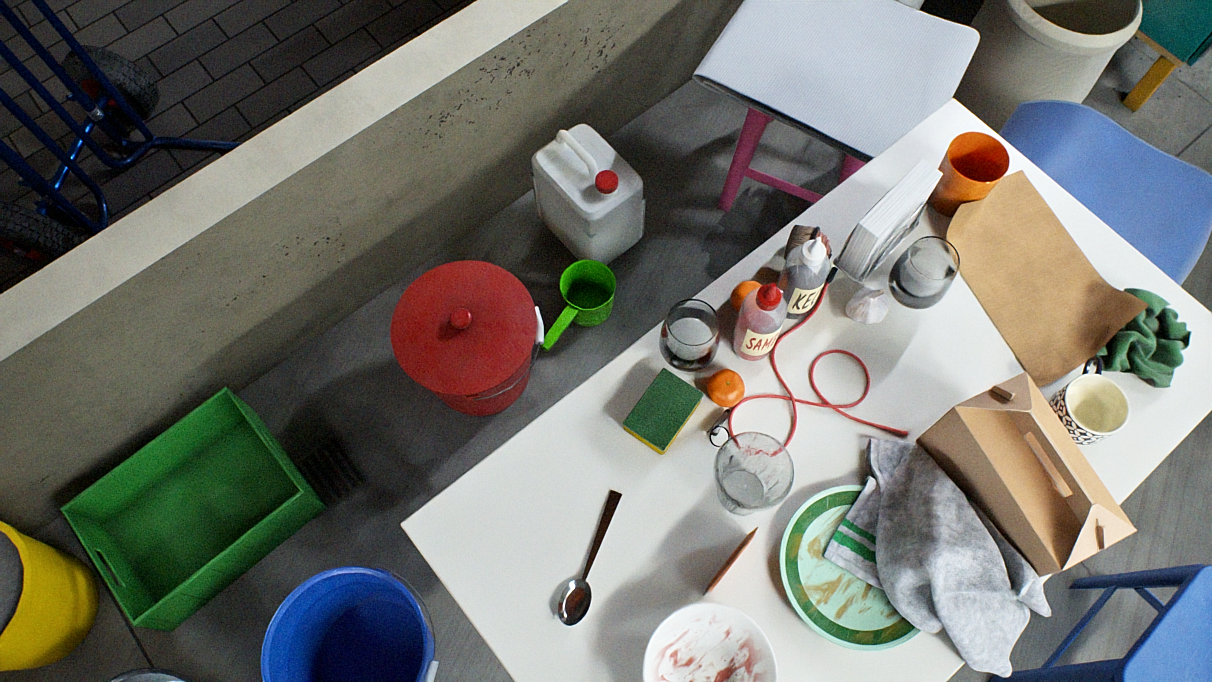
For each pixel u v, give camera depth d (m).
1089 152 1.697
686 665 1.073
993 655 1.067
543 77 1.895
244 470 1.934
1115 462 1.176
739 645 1.064
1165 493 1.900
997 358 1.237
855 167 1.850
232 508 1.901
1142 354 1.212
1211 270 2.115
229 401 1.885
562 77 1.943
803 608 1.090
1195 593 1.385
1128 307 1.210
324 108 1.655
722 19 2.224
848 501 1.146
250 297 1.783
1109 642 1.779
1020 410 1.006
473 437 1.966
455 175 1.950
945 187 1.276
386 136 1.694
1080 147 1.700
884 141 1.698
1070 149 1.699
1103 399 1.184
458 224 2.112
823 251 1.126
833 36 1.814
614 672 1.078
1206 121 2.290
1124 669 1.342
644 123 2.301
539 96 1.939
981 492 1.076
